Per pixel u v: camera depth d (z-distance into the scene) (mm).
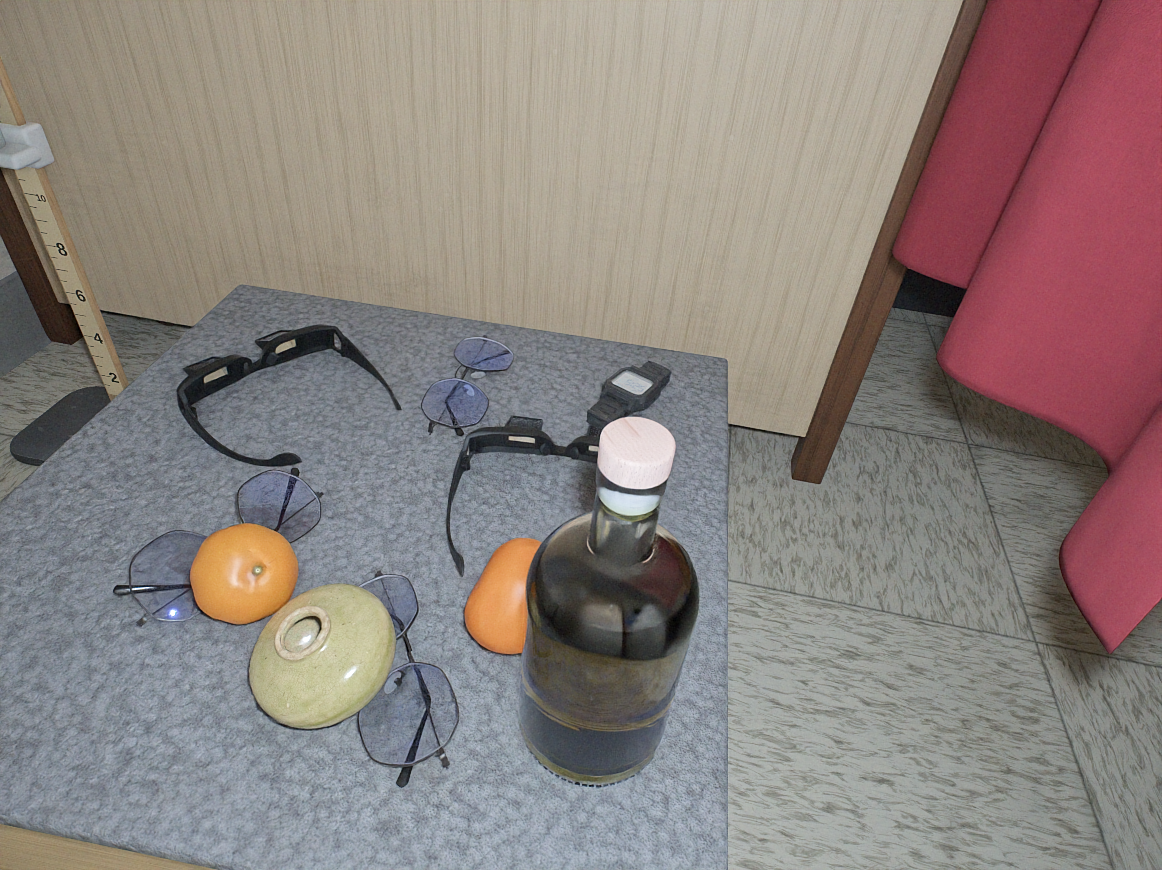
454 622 460
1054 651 700
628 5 593
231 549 416
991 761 609
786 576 745
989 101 442
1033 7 408
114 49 697
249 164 745
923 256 508
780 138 633
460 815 372
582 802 382
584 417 630
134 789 369
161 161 762
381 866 351
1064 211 340
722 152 650
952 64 570
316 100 690
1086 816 580
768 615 706
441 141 692
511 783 386
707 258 714
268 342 625
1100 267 341
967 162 464
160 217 805
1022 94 430
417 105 675
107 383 808
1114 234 332
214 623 446
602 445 282
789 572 749
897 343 1120
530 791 384
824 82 600
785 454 894
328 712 372
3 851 408
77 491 518
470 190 717
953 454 921
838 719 627
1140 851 562
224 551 415
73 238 846
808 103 612
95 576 465
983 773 600
